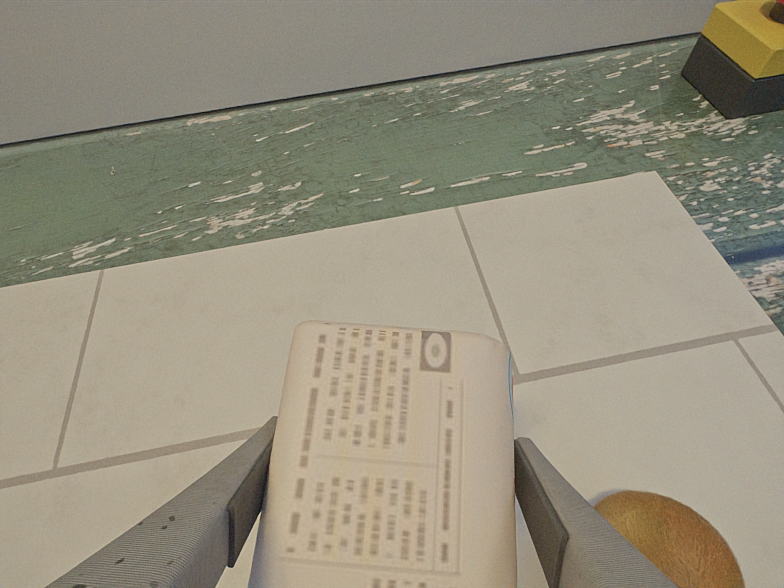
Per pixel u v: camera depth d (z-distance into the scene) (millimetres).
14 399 233
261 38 331
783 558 175
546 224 280
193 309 259
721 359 223
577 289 251
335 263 272
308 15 324
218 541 69
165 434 218
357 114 357
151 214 306
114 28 308
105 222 305
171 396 229
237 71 348
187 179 325
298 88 369
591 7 358
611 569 64
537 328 239
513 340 236
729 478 193
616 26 376
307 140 342
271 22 323
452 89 369
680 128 325
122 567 57
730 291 245
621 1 359
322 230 288
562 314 243
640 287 250
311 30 333
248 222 297
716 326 233
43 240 299
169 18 309
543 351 231
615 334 234
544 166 310
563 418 211
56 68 322
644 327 235
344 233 285
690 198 286
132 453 214
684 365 222
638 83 358
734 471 194
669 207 282
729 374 218
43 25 298
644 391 216
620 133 325
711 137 317
